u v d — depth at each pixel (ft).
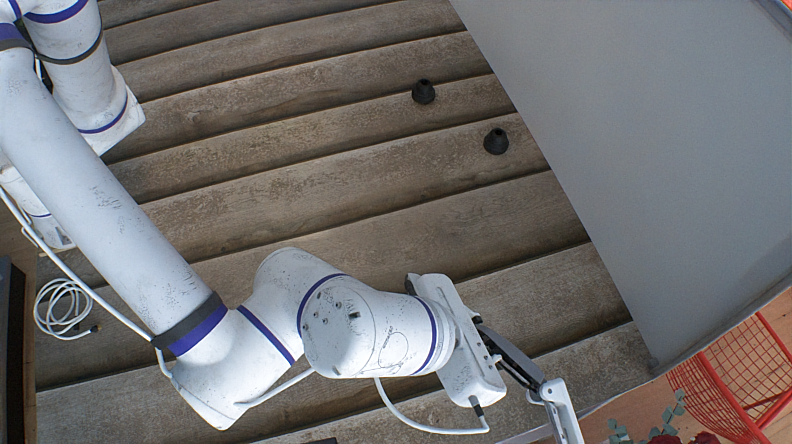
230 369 1.893
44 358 3.347
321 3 5.443
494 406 3.246
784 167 1.990
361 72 4.854
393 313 1.861
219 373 1.877
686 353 2.922
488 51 4.855
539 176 4.218
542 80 4.003
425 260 3.810
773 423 5.748
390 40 5.104
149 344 3.441
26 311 6.582
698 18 2.260
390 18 5.296
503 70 4.652
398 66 4.899
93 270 3.738
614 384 3.304
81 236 1.753
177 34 5.208
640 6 2.650
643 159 3.023
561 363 3.392
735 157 2.278
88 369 3.323
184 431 3.132
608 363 3.384
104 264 1.783
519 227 3.960
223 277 3.726
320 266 2.117
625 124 3.111
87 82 2.751
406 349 1.872
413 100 4.660
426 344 1.949
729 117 2.251
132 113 3.610
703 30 2.253
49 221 3.560
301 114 4.569
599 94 3.300
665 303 3.128
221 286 3.688
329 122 4.517
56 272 3.721
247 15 5.350
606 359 3.399
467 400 2.125
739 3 1.982
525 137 4.438
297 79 4.807
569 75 3.596
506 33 4.378
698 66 2.362
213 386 1.857
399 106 4.619
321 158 4.306
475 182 4.182
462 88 4.746
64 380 3.270
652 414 5.926
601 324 3.536
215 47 5.075
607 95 3.215
